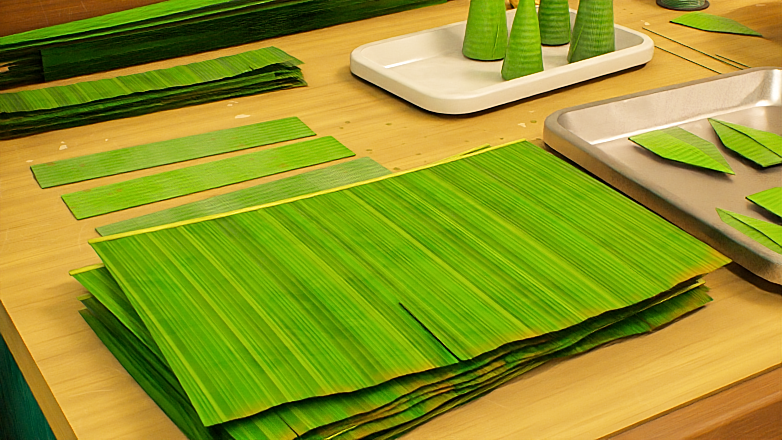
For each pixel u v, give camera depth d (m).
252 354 0.541
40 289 0.651
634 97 0.842
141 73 0.916
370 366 0.534
